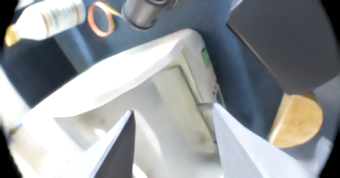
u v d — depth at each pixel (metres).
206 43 0.237
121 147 0.075
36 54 0.330
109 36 0.301
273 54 0.164
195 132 0.265
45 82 0.345
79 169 0.052
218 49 0.235
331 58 0.138
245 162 0.056
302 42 0.145
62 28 0.253
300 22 0.135
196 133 0.266
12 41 0.184
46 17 0.214
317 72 0.154
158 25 0.249
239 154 0.062
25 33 0.201
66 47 0.375
